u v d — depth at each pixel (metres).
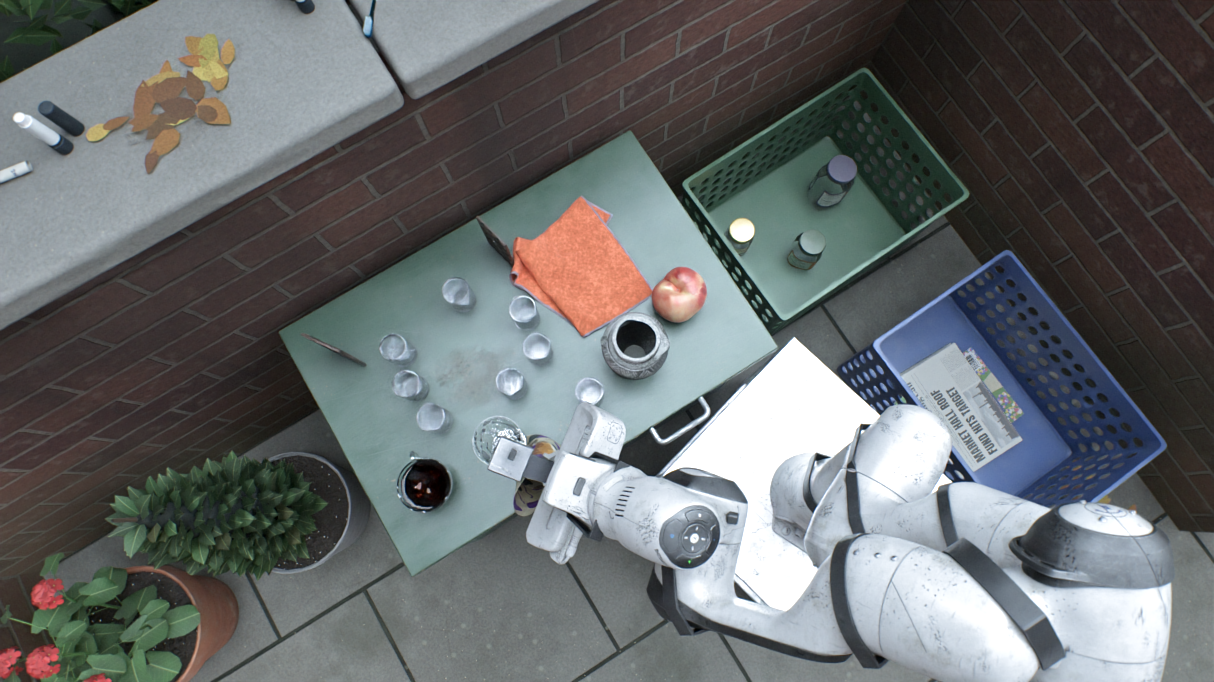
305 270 1.170
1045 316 1.572
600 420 0.905
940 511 0.790
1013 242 1.711
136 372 1.153
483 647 1.679
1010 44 1.408
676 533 0.731
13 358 0.945
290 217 1.018
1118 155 1.327
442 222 1.291
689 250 1.262
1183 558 1.723
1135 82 1.219
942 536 0.783
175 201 0.829
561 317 1.235
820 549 0.888
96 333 1.000
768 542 1.243
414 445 1.193
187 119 0.844
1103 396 1.721
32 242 0.817
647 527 0.742
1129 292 1.479
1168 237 1.326
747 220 1.761
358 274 1.286
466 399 1.209
